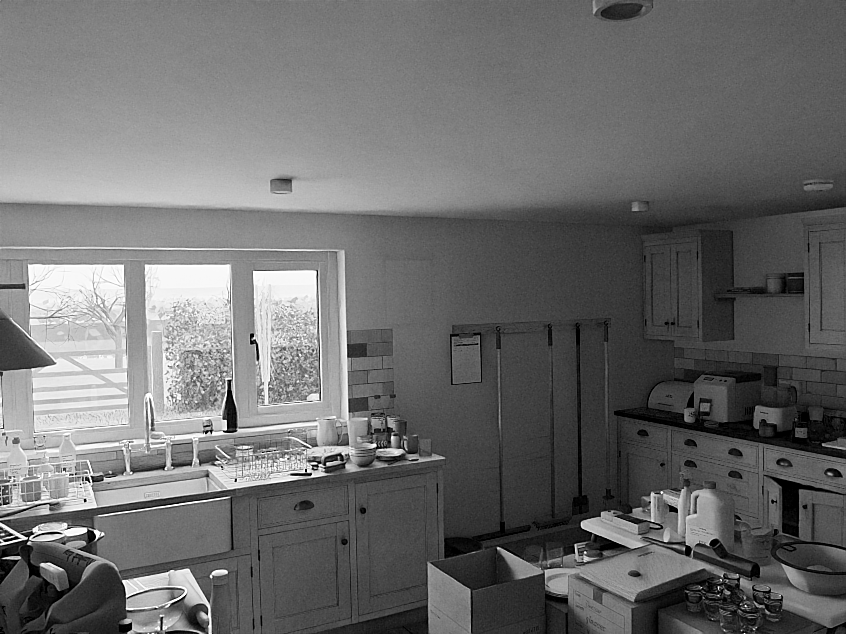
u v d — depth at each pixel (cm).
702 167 280.9
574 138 224.1
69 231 350.4
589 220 486.6
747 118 200.2
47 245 345.8
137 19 120.4
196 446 371.4
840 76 160.3
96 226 356.3
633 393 530.6
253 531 337.0
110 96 165.9
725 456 439.7
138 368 377.4
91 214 355.1
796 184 330.5
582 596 252.6
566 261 498.9
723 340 496.1
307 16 121.5
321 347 427.7
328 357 428.5
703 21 126.6
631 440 510.7
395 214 427.7
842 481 373.8
